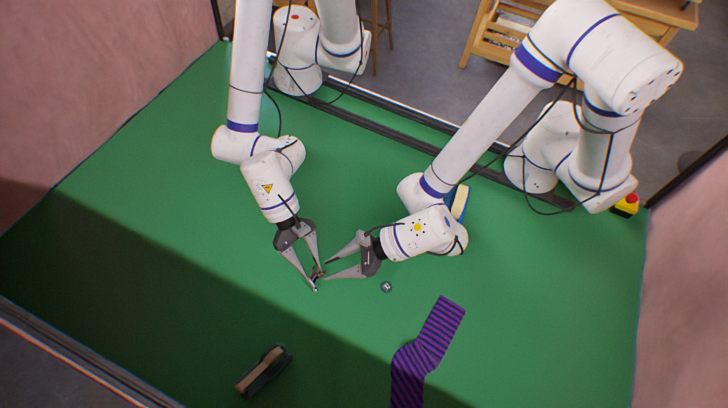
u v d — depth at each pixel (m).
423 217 1.016
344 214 1.440
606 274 1.386
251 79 1.080
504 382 1.176
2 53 1.107
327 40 1.405
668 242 1.340
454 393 1.151
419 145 1.597
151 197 1.422
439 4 3.563
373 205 1.468
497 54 2.925
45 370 1.815
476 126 0.992
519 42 2.812
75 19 1.247
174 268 1.290
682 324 1.104
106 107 1.479
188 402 1.093
